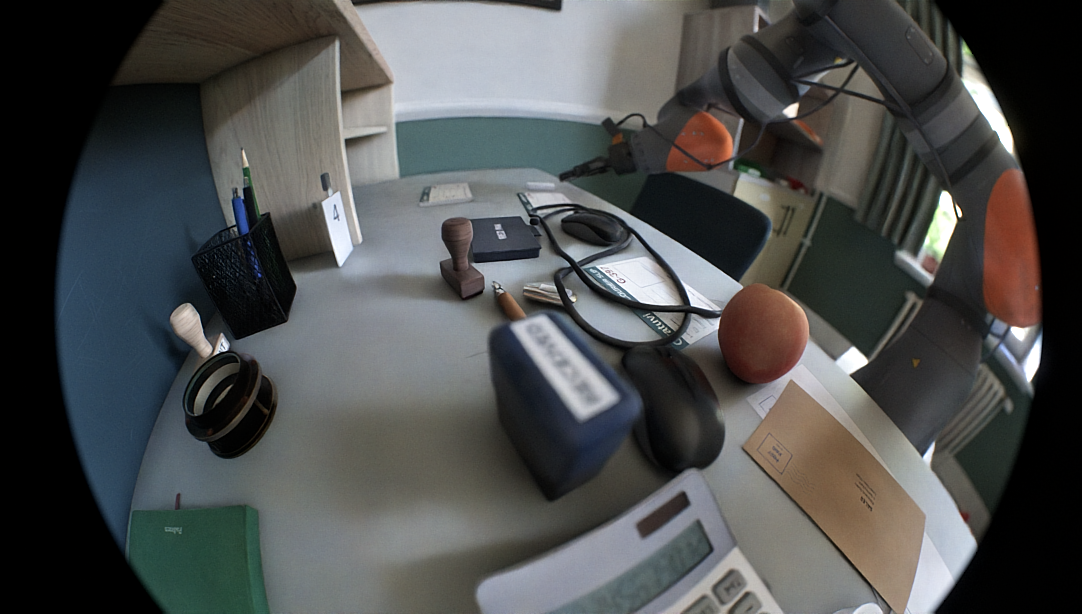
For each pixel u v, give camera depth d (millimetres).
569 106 808
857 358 380
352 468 119
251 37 86
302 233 295
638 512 92
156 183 80
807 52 179
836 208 1102
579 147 926
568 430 80
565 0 557
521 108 753
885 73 87
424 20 479
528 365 99
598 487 130
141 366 69
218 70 99
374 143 633
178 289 132
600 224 366
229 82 123
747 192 842
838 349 1223
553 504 121
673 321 251
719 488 124
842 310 1187
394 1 402
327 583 64
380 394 164
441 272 277
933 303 158
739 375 180
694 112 411
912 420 157
